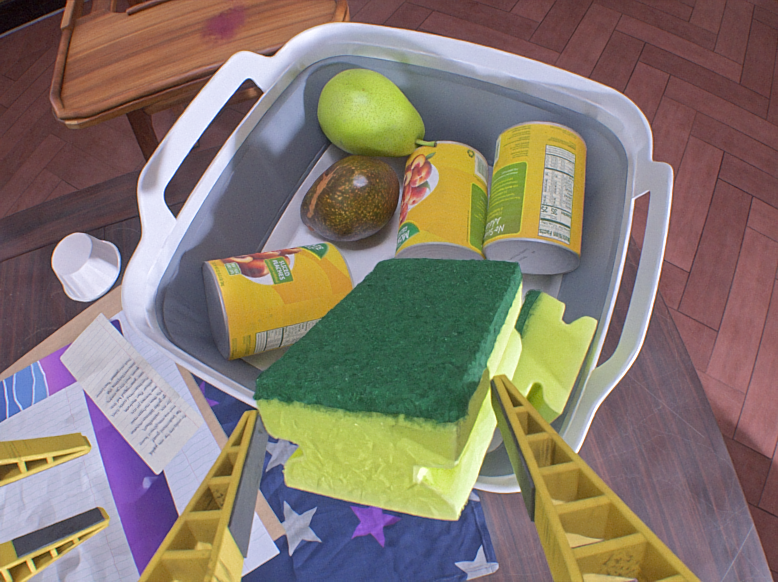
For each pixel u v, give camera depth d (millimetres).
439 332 160
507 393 153
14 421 432
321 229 443
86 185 1518
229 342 344
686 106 1521
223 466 137
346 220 419
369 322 174
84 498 400
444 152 420
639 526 98
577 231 370
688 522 373
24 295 498
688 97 1538
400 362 146
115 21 665
